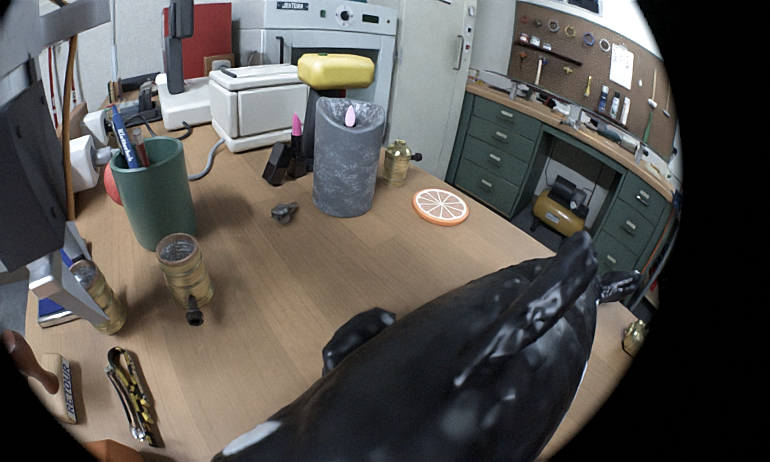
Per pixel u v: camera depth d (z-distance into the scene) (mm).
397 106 1490
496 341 82
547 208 1640
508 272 155
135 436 90
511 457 55
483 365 82
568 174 1743
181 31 462
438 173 2061
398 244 291
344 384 96
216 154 455
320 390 102
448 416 70
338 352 164
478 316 112
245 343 184
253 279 241
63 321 150
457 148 2088
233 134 433
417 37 1345
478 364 82
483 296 126
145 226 234
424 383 85
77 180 287
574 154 1662
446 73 1607
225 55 987
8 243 67
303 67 370
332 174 304
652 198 764
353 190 310
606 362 118
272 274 248
